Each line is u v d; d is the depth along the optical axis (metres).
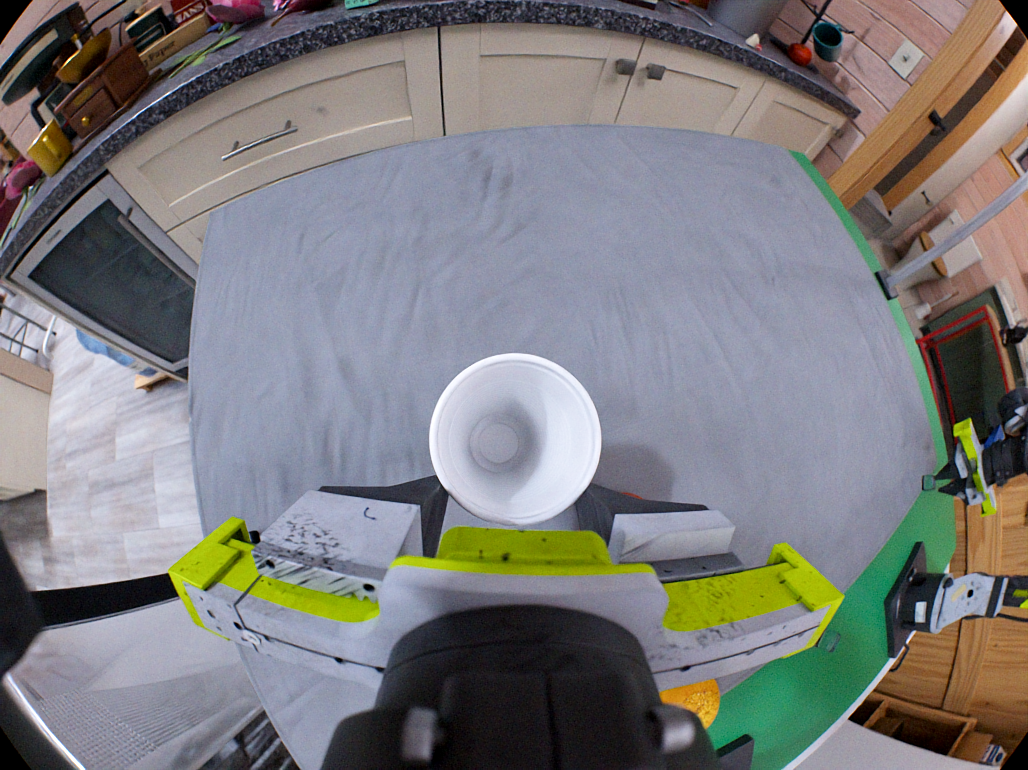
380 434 0.267
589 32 0.349
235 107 0.295
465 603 0.052
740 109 0.510
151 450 0.870
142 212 0.358
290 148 0.415
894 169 1.452
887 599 0.246
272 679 0.192
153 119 0.215
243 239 0.309
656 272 0.338
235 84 0.262
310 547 0.069
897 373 0.356
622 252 0.340
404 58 0.340
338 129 0.422
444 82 0.399
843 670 0.222
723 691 0.221
